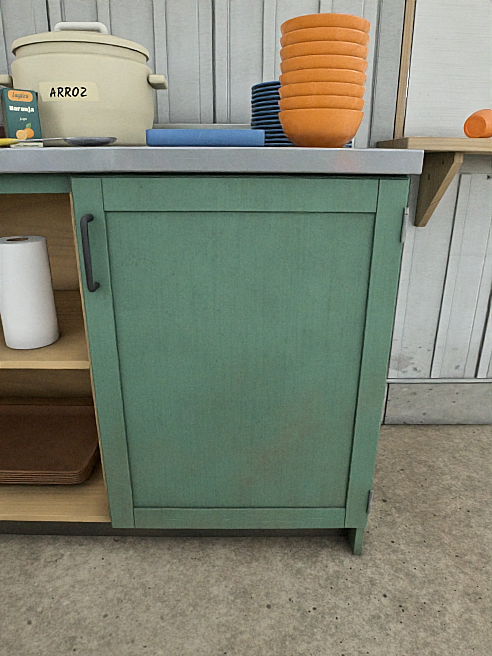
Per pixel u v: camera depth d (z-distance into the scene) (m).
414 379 1.569
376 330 0.858
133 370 0.889
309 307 0.848
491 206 1.381
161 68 1.241
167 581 1.009
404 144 1.087
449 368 1.566
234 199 0.776
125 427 0.932
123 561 1.059
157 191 0.770
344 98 0.779
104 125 0.927
